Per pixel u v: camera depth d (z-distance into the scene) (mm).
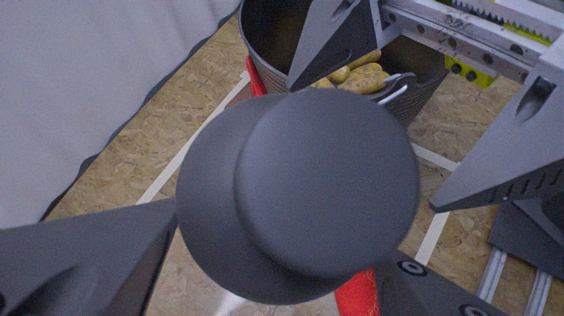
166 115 701
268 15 576
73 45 522
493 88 659
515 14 123
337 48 180
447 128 621
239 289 70
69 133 598
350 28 177
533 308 427
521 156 101
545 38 120
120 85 646
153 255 69
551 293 450
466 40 144
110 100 644
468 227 523
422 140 614
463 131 615
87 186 633
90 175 645
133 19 615
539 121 101
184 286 522
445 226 529
